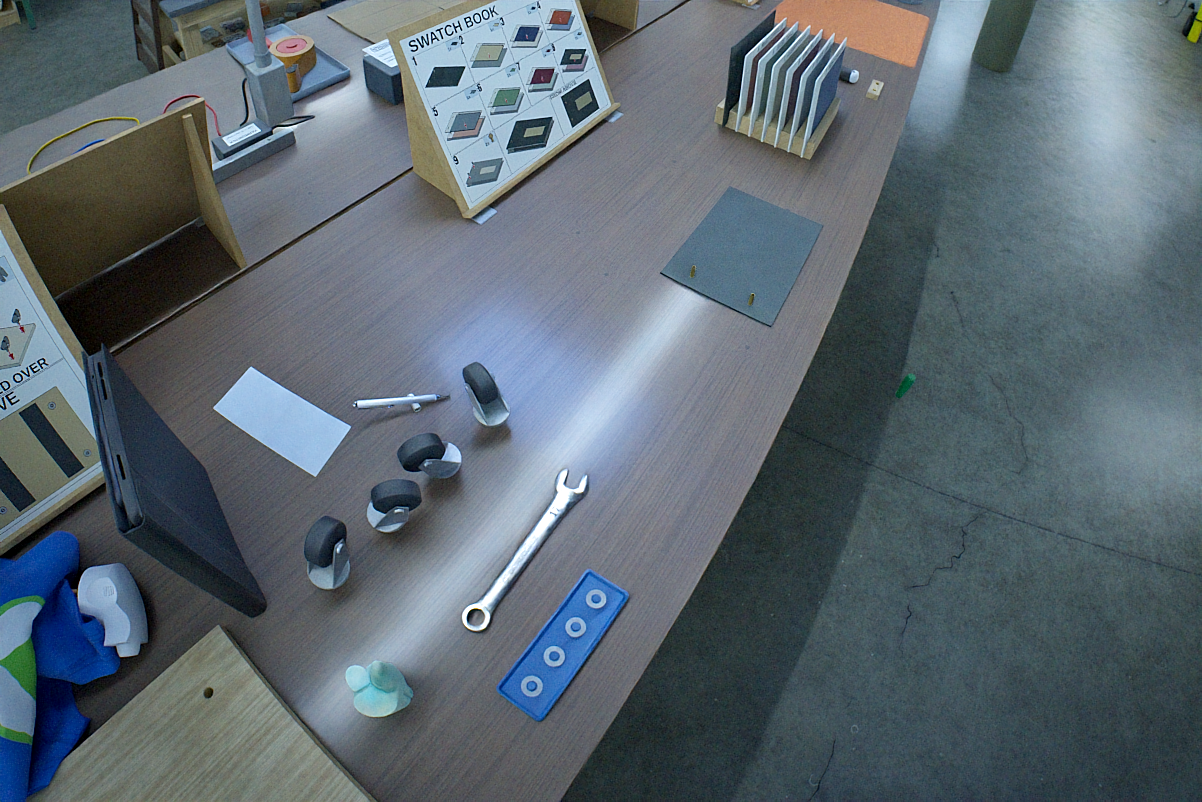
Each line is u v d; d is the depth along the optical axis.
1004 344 1.689
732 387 0.694
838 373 1.592
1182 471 1.162
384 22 1.482
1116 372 1.542
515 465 0.561
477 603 0.406
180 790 0.182
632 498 0.543
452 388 0.638
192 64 1.171
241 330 0.632
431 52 0.910
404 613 0.385
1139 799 0.470
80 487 0.365
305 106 1.113
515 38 1.065
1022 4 3.458
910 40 1.803
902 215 2.298
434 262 0.821
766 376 0.713
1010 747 0.622
